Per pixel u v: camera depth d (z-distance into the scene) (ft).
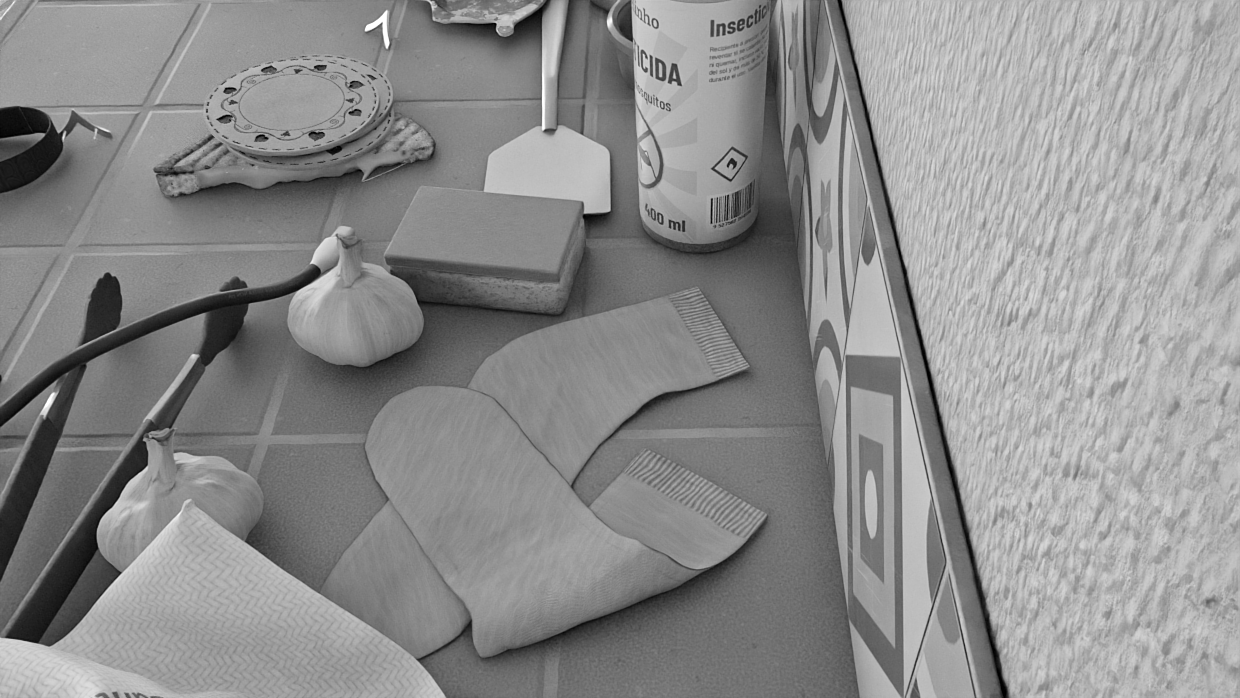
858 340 1.349
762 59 1.763
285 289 1.843
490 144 2.226
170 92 2.376
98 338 1.698
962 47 0.955
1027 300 0.792
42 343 1.852
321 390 1.768
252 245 2.019
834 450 1.561
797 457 1.657
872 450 1.267
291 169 2.079
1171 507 0.569
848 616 1.458
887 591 1.191
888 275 1.182
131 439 1.602
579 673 1.419
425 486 1.613
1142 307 0.600
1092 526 0.676
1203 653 0.537
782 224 2.037
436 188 1.955
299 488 1.632
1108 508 0.651
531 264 1.810
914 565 1.057
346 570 1.524
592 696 1.396
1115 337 0.637
